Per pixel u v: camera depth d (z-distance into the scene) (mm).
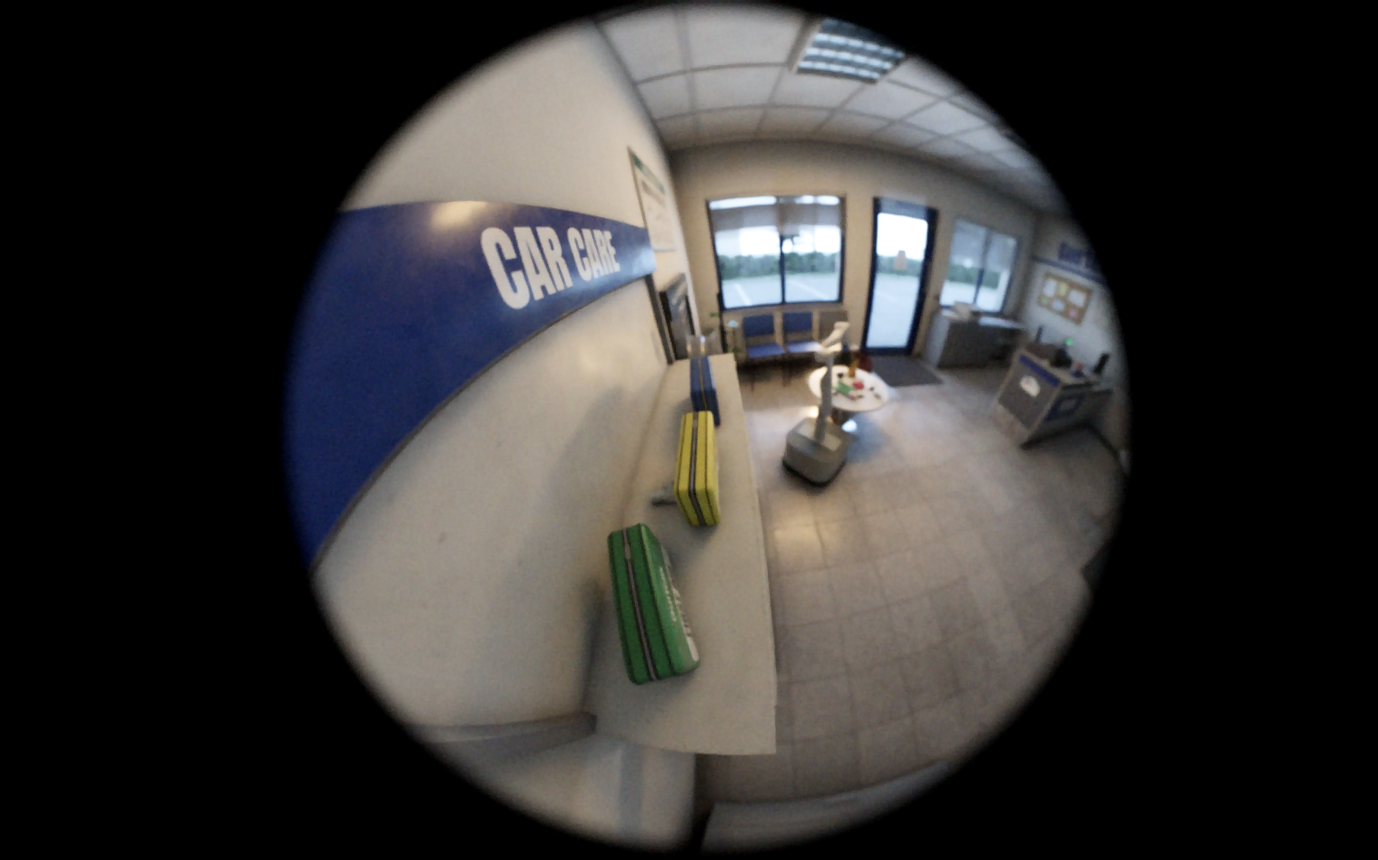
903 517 1419
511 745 82
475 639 130
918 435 1949
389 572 80
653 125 1088
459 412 175
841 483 1775
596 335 469
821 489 1776
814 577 1292
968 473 1483
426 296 107
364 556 64
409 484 116
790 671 905
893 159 1403
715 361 1017
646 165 927
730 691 234
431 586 111
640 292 757
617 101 485
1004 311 2257
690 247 2405
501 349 194
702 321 3022
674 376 971
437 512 138
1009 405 1546
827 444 1724
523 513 246
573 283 318
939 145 882
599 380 475
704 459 425
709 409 641
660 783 288
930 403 2249
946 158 1051
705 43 353
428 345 115
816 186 1827
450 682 84
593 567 364
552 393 329
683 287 1612
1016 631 523
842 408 1697
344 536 54
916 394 2415
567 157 318
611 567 295
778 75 585
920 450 1814
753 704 215
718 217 2183
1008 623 590
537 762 108
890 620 957
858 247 2226
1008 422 1576
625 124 597
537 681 173
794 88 696
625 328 623
